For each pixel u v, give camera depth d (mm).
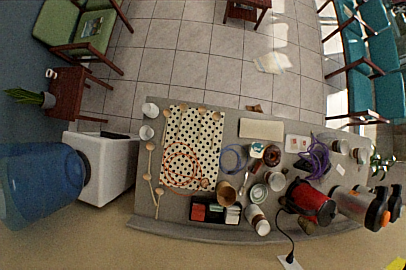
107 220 552
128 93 1579
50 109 1011
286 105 1572
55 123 1220
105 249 391
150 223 592
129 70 1589
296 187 603
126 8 1624
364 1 967
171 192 642
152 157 648
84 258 318
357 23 1144
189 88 1579
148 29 1608
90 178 575
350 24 1141
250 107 1566
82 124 1567
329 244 480
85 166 555
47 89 1057
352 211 447
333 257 389
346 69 1207
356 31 1145
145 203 640
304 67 1591
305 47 1602
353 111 1126
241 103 1573
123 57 1596
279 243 543
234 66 1589
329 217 416
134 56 1595
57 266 240
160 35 1604
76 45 926
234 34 1604
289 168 645
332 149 622
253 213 568
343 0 1159
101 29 1128
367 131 1558
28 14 625
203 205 617
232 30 1606
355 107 1104
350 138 650
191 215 584
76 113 1057
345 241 466
